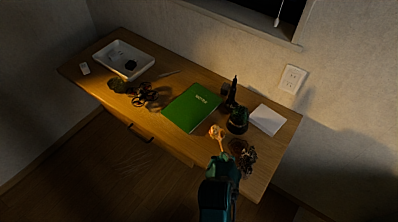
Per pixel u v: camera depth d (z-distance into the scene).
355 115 0.781
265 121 0.856
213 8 0.836
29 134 1.349
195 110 0.892
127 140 1.643
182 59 1.084
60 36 1.237
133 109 0.897
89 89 0.950
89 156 1.558
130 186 1.449
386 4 0.533
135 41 1.150
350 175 0.990
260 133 0.854
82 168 1.504
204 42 0.957
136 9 1.064
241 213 1.380
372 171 0.902
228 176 0.586
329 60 0.707
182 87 0.978
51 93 1.354
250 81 0.956
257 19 0.804
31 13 1.063
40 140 1.436
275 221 1.359
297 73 0.794
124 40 1.151
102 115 1.764
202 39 0.952
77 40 1.339
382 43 0.590
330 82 0.754
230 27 0.834
